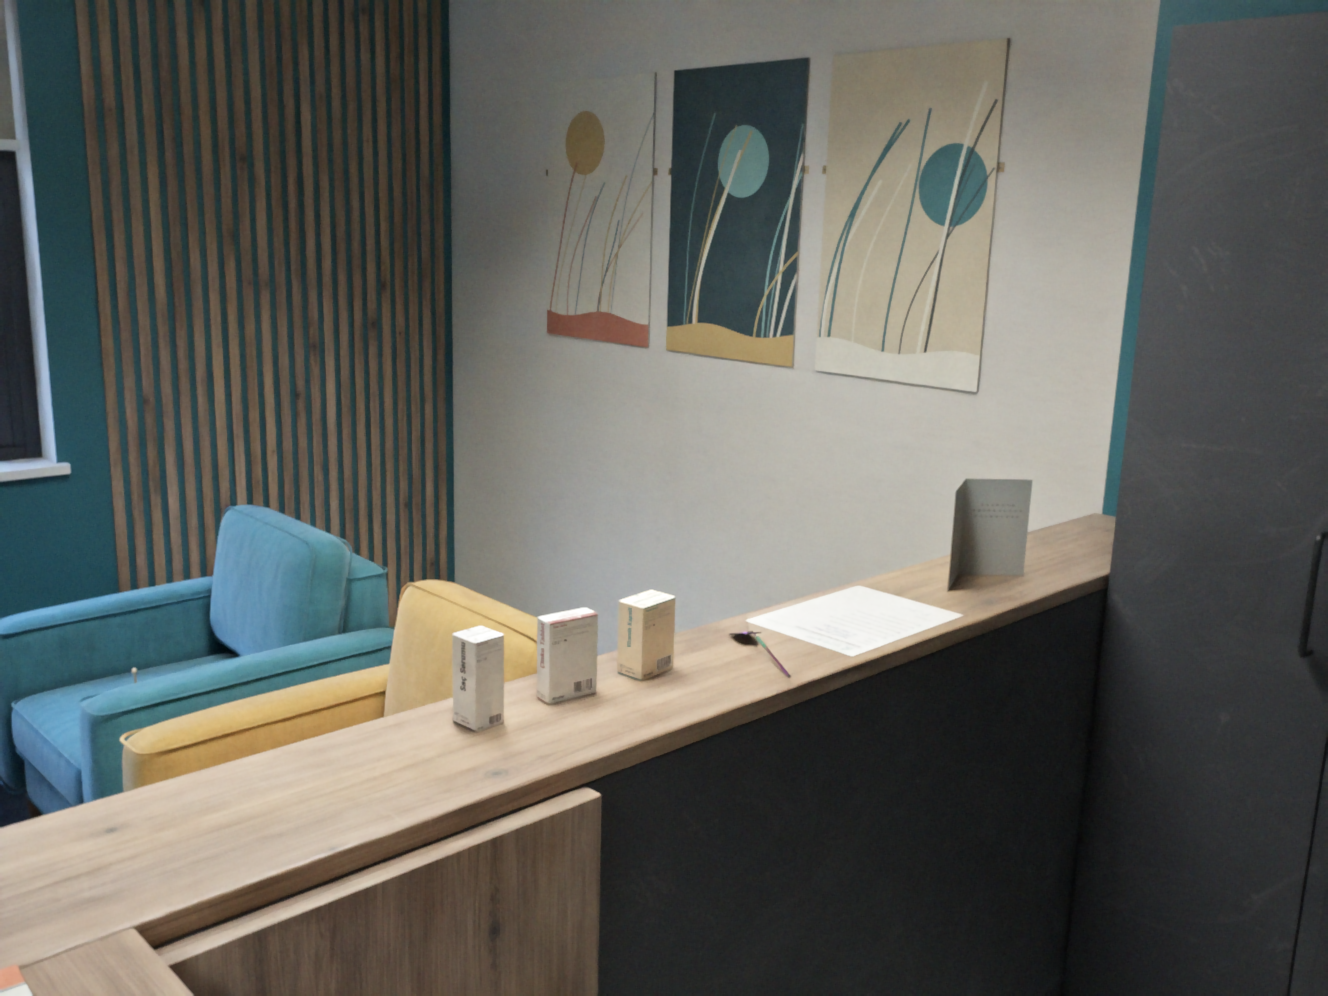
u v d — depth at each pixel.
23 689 3.125
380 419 4.370
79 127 3.523
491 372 4.367
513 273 4.197
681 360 3.653
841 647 1.813
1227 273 2.029
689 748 1.533
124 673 3.253
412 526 4.545
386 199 4.223
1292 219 1.946
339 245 4.133
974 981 2.178
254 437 4.047
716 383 3.560
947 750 1.970
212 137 3.786
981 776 2.063
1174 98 2.055
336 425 4.255
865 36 3.031
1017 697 2.100
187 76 3.696
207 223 3.815
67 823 1.238
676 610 3.815
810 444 3.331
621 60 3.673
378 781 1.346
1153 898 2.272
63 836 1.212
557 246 3.994
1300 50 1.907
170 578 3.946
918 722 1.895
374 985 1.220
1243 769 2.118
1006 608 2.026
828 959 1.839
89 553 3.757
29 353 3.651
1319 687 2.009
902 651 1.828
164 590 3.371
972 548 2.206
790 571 3.445
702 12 3.412
